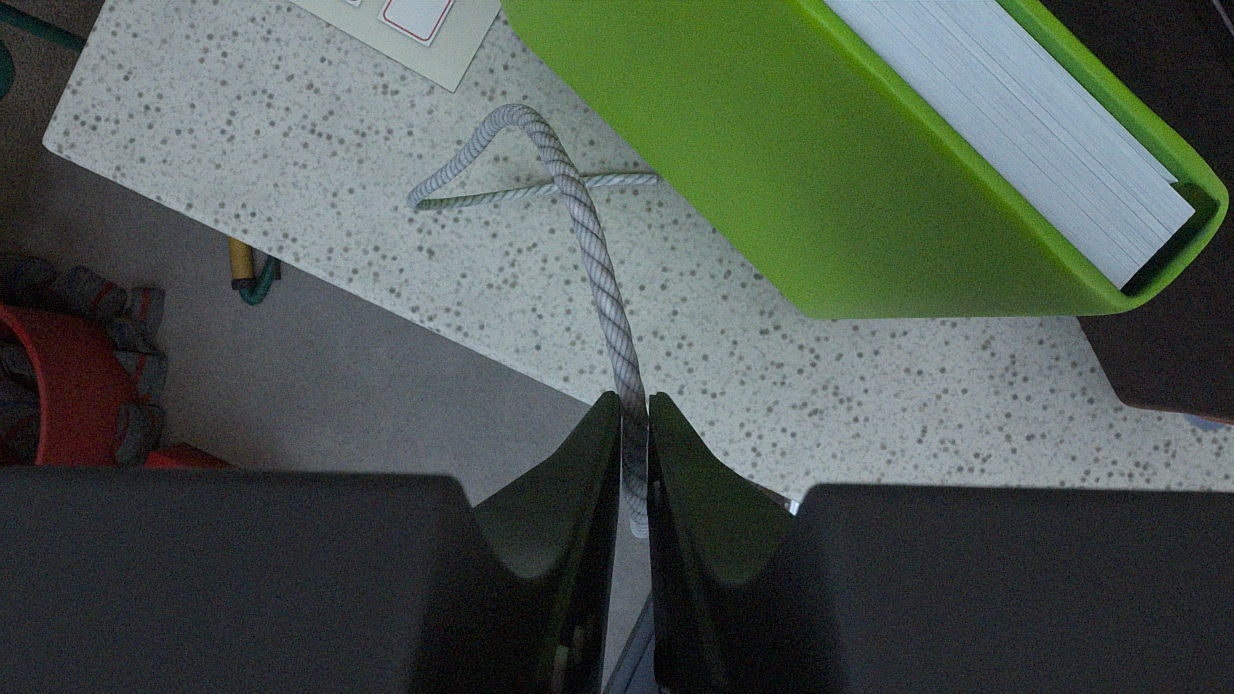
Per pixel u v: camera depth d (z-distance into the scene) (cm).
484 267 34.8
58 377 104.2
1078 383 35.0
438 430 125.1
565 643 7.0
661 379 34.9
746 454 35.0
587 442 11.4
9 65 97.3
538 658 6.2
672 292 34.9
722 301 34.9
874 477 35.0
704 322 34.9
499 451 125.2
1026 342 34.9
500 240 34.8
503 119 17.4
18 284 119.5
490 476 125.2
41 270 122.5
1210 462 35.1
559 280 34.8
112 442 117.3
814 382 34.9
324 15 34.5
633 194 34.8
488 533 8.2
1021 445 35.0
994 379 35.0
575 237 34.8
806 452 35.0
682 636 8.2
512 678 5.1
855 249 21.1
